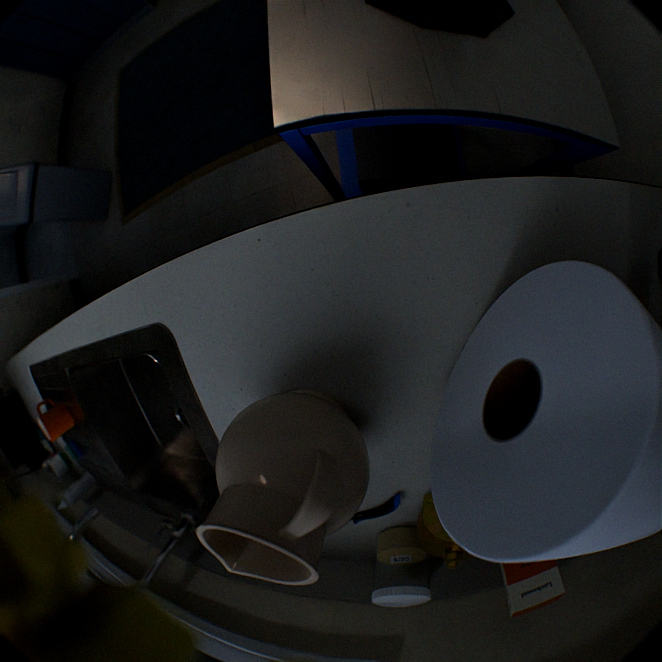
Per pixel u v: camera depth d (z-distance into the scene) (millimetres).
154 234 1240
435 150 626
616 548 143
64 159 1180
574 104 131
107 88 953
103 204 1185
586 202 149
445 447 176
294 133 242
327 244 217
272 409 189
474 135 807
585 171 583
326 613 279
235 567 145
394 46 165
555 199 159
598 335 74
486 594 229
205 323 267
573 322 94
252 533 110
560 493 63
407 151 646
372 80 186
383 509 293
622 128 286
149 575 275
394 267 212
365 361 244
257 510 127
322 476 125
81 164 1190
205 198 1124
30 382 540
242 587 343
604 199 140
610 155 408
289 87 203
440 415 209
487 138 797
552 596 102
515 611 116
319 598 310
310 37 174
